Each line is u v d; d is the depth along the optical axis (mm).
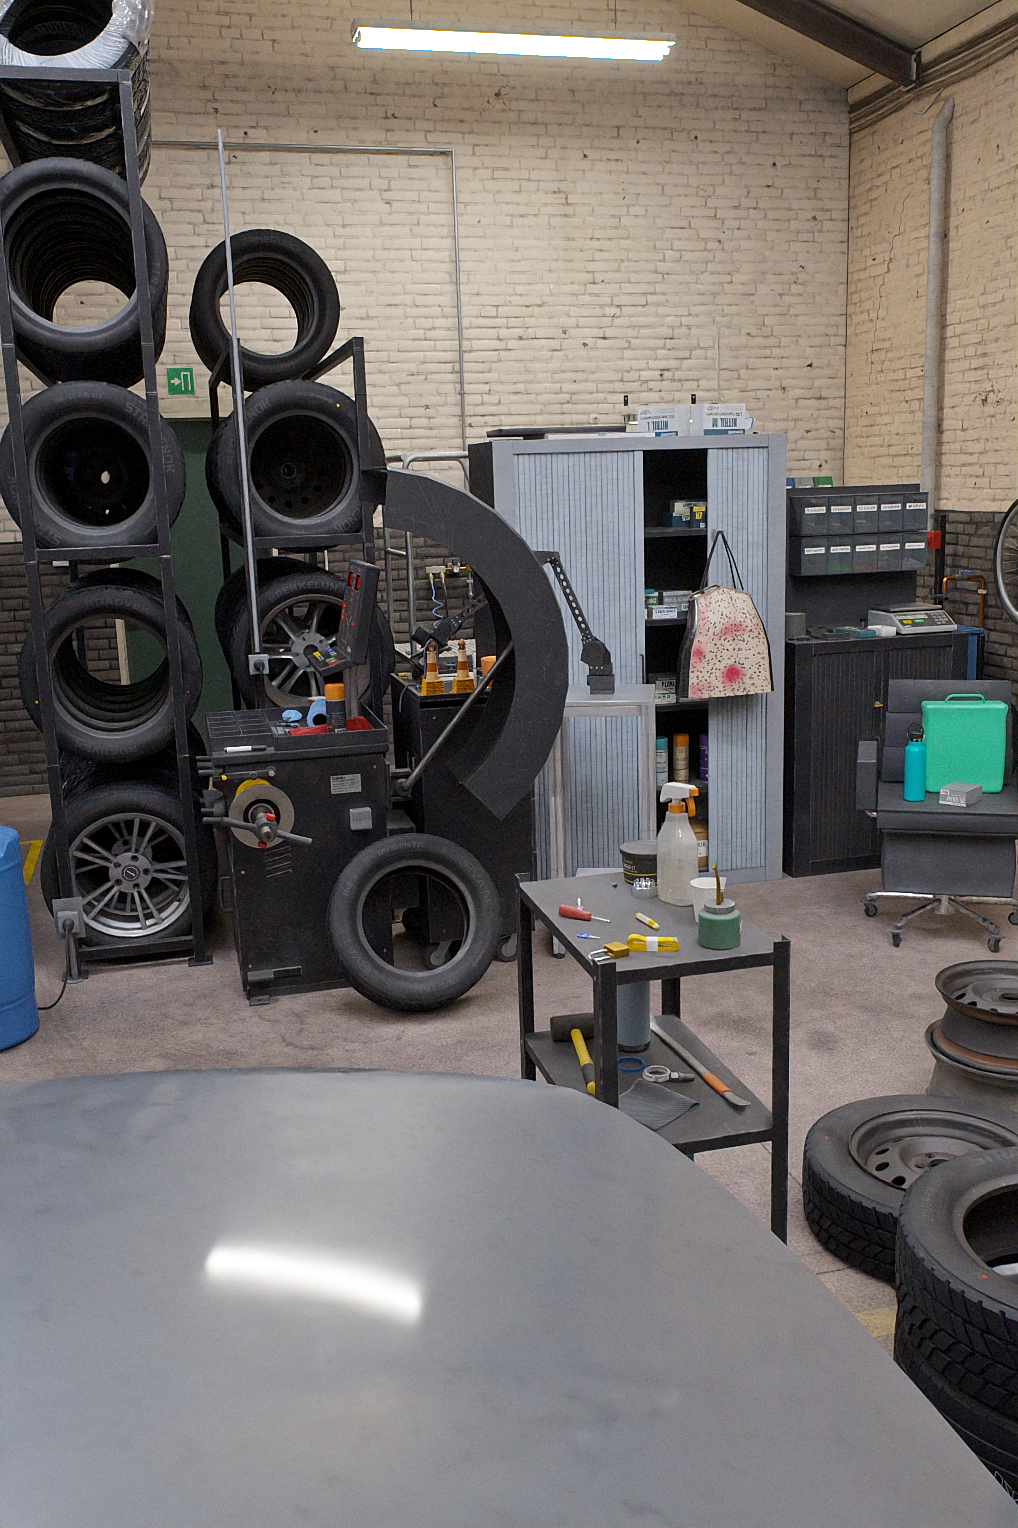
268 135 7397
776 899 5441
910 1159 3099
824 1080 3823
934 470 7548
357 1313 1335
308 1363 1240
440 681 4549
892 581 6006
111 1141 1631
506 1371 1288
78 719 4867
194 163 7331
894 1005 4336
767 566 5408
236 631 5038
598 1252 1563
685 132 7959
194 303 5723
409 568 5516
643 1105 2696
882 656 5626
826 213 8271
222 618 5787
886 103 7751
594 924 2707
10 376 4385
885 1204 2840
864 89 7949
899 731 5113
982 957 4730
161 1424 1126
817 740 5629
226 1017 4421
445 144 7639
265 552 7983
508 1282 1451
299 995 4590
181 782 4782
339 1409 1183
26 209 4520
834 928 5077
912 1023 4192
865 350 8251
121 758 4788
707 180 8048
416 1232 1515
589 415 8152
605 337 8082
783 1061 2571
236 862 4463
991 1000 3548
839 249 8338
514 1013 4374
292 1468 1099
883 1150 3141
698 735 5929
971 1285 2179
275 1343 1262
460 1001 4490
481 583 4386
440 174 7660
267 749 4446
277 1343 1263
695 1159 3408
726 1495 1182
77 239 5375
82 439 5401
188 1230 1439
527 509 5127
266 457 5517
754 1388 1364
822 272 8342
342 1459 1120
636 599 5303
